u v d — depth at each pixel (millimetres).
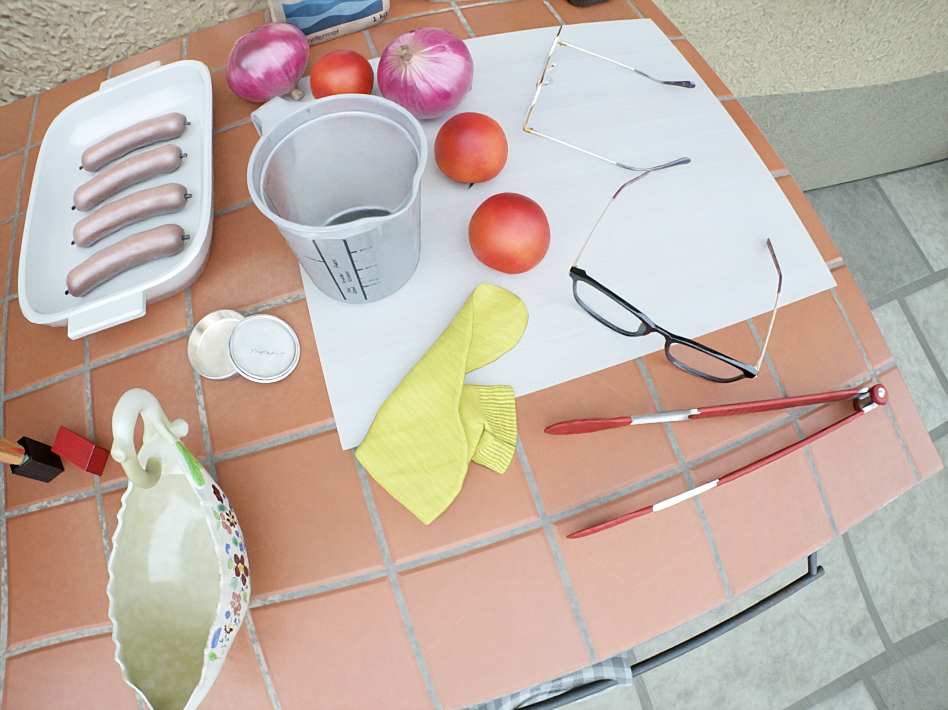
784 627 988
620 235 408
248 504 332
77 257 397
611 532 327
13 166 450
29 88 487
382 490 338
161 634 269
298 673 292
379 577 317
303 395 360
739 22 746
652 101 466
